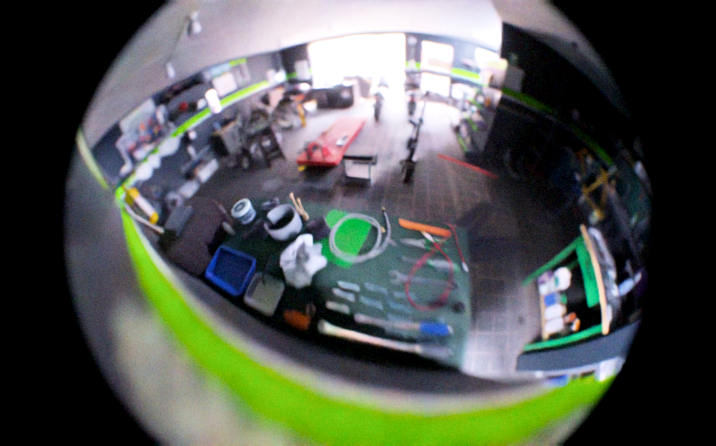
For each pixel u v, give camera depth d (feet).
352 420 0.225
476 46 7.592
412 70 12.009
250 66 9.680
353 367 0.833
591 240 1.387
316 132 10.759
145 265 0.439
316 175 7.498
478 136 7.605
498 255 4.434
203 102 7.406
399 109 13.098
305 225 2.134
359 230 2.012
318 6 3.340
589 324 1.810
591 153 3.501
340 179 7.160
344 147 7.785
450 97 4.140
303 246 1.907
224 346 0.365
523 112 5.124
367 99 15.728
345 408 0.281
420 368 1.123
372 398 0.386
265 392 0.234
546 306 2.639
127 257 0.286
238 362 0.316
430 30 7.397
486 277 4.131
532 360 1.958
